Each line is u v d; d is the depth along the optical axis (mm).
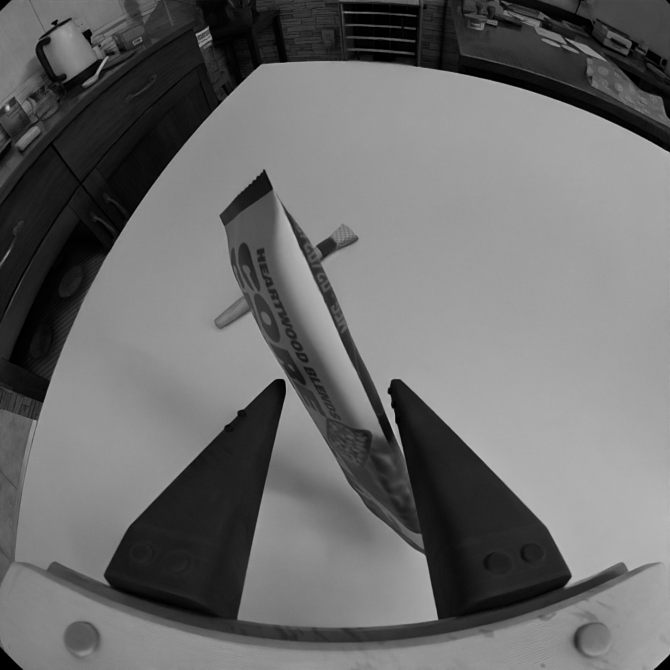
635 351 225
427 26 1180
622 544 159
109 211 721
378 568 182
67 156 525
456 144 344
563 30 655
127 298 285
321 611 170
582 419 208
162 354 257
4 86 442
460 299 258
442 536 52
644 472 180
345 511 201
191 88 860
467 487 61
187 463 219
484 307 254
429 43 1274
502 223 289
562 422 210
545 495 190
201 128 403
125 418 235
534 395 221
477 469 67
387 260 278
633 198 304
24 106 555
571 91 450
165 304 277
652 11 515
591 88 442
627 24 676
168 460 220
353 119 375
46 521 194
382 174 324
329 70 456
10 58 403
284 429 227
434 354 241
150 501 207
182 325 267
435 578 51
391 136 354
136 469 217
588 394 216
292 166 340
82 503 204
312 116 385
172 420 233
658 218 290
